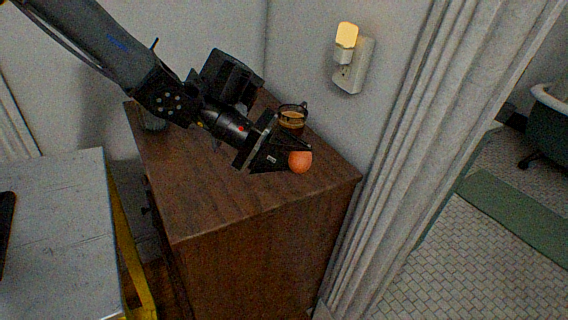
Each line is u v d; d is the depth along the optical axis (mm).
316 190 647
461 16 445
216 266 626
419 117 551
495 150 2526
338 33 609
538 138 2219
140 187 1087
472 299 1370
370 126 684
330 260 989
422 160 576
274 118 485
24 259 415
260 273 752
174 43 859
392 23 568
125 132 937
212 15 869
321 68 784
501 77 473
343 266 897
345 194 744
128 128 935
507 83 472
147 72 374
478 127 527
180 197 581
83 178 553
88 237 456
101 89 829
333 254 963
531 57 460
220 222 545
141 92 387
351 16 652
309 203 677
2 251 411
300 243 772
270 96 994
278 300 922
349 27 582
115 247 453
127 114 797
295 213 670
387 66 602
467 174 2183
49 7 297
